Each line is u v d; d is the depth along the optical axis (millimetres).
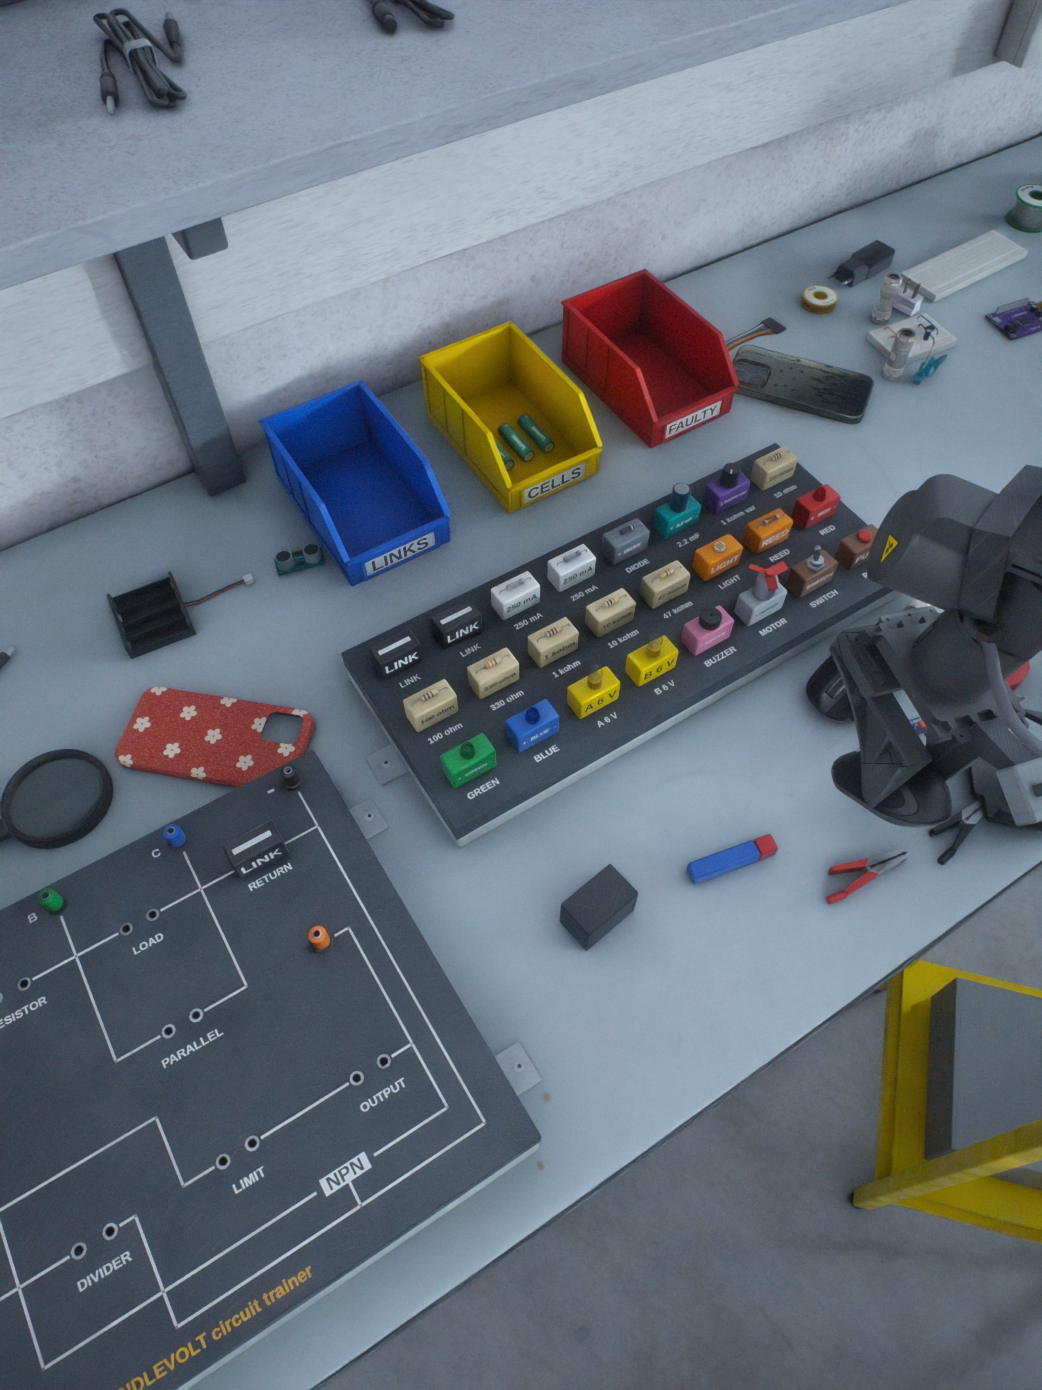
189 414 853
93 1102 583
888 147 1183
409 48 557
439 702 731
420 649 766
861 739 657
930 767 671
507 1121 577
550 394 955
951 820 731
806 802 750
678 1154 1424
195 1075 591
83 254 468
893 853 716
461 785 719
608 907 666
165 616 852
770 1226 1370
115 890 659
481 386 1004
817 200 1183
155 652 832
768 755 773
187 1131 574
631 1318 1309
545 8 587
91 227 461
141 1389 502
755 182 1103
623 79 563
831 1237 1362
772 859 723
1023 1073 1247
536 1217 592
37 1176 560
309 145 495
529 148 862
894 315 1091
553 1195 598
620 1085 635
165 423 909
